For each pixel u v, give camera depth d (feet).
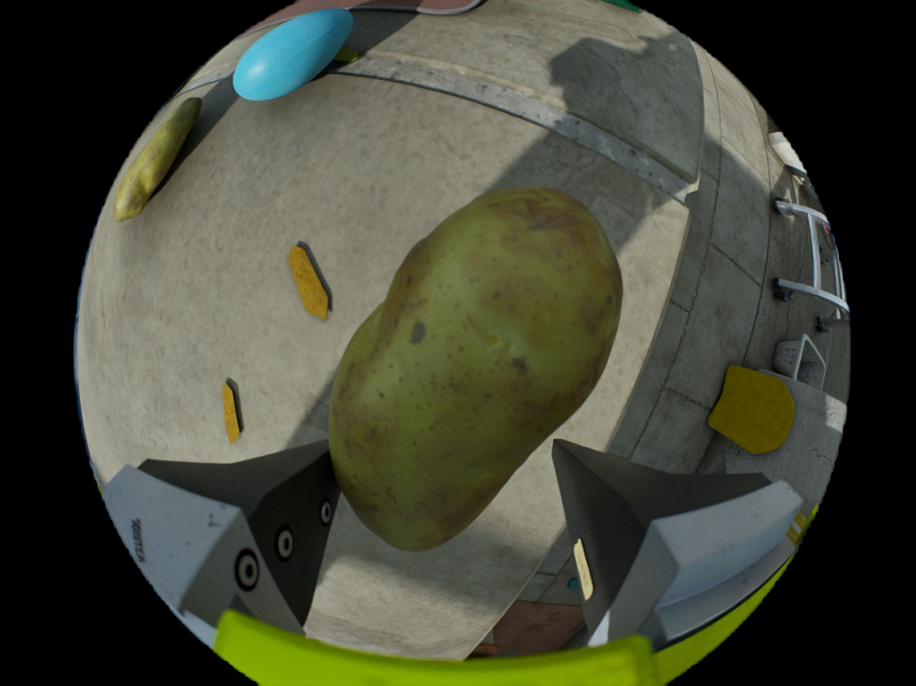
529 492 0.641
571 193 0.555
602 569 0.189
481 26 0.481
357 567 0.663
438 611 0.694
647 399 3.743
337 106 0.511
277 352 0.582
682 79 0.499
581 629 4.431
